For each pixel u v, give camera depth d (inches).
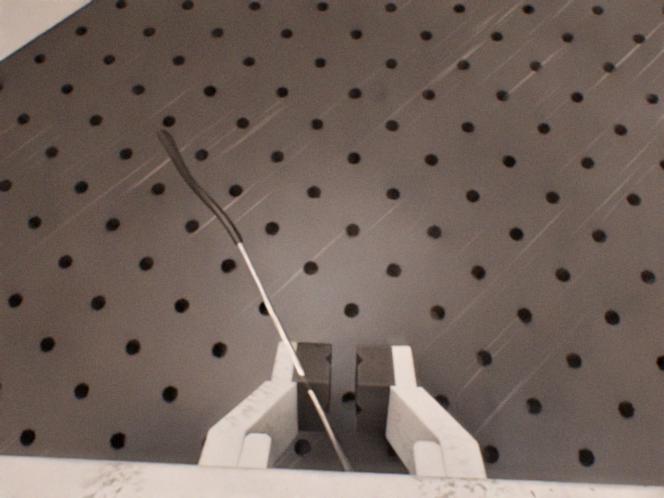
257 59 9.68
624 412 7.68
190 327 7.96
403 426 4.64
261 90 9.44
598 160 8.83
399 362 5.00
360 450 7.32
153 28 9.99
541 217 8.49
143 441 7.41
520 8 9.99
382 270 8.22
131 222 8.59
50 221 8.62
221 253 8.37
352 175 8.81
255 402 4.47
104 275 8.28
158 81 9.55
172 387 7.86
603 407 7.46
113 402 7.60
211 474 3.48
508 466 7.21
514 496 3.35
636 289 8.04
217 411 7.53
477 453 3.99
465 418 7.44
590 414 7.43
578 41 9.70
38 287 8.23
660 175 8.71
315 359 5.03
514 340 7.81
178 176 8.87
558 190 8.65
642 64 9.49
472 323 7.91
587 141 8.96
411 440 4.56
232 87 9.48
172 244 8.44
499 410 7.47
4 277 8.30
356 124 9.16
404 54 9.66
